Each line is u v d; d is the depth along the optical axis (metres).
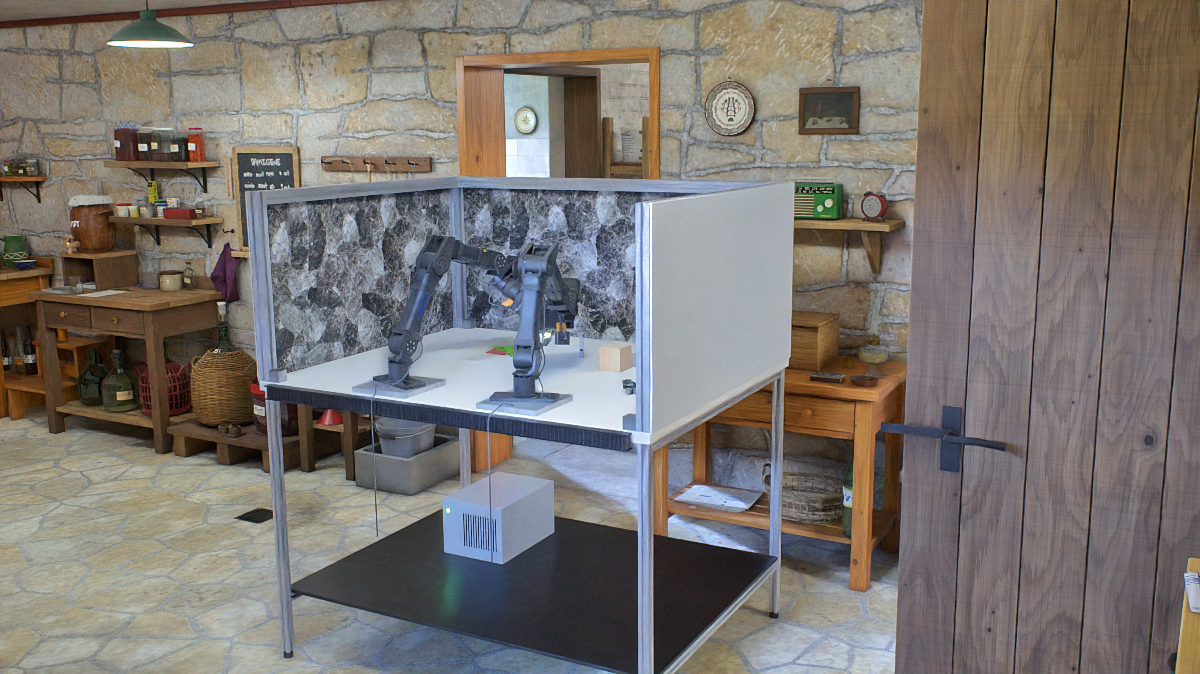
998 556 2.422
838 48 4.320
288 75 5.696
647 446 2.848
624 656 3.125
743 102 4.531
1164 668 2.307
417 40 5.275
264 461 5.549
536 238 4.129
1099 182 2.208
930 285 2.390
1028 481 2.366
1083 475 2.314
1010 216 2.294
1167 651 2.299
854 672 3.496
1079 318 2.267
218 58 5.911
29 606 4.045
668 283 2.837
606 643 3.204
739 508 4.441
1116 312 2.234
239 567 4.375
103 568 4.383
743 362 3.349
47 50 6.559
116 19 6.195
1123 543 2.302
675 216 2.842
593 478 5.420
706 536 4.649
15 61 6.713
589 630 3.287
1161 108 2.139
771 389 4.093
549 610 3.424
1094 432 2.291
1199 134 2.118
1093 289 2.246
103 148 6.468
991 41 2.255
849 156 4.369
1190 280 2.165
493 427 3.025
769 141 4.515
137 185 6.383
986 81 2.271
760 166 4.551
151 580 4.260
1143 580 2.296
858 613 3.912
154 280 6.409
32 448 6.036
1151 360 2.220
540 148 10.266
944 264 2.369
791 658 3.589
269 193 3.382
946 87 2.308
